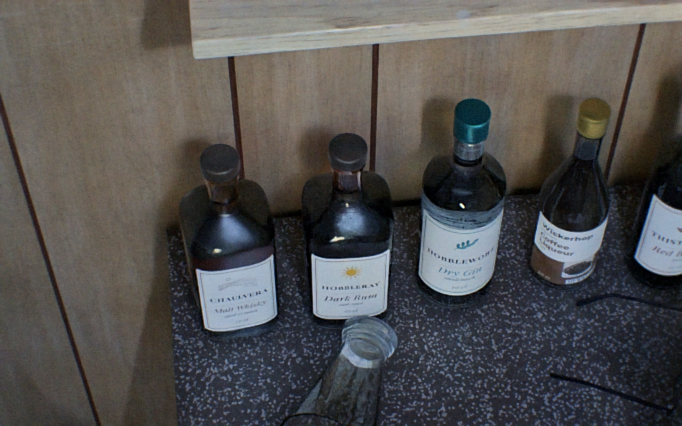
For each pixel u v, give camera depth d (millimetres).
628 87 1418
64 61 1282
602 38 1349
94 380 1764
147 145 1397
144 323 1667
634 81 1409
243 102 1362
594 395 1373
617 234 1491
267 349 1403
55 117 1345
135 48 1281
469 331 1417
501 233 1491
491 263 1391
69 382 1761
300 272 1459
